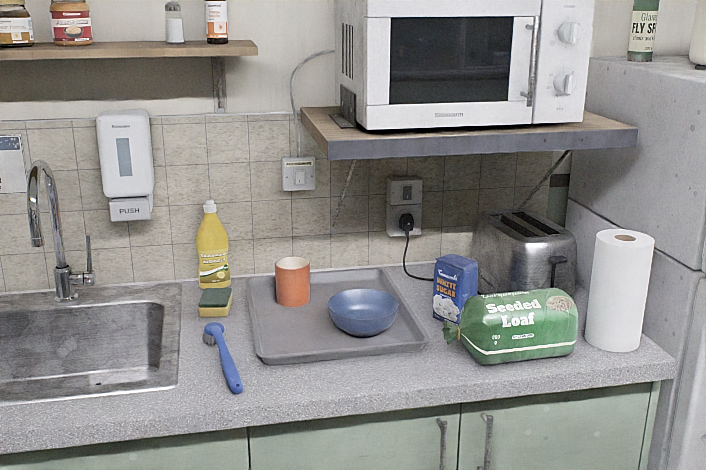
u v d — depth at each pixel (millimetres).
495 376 1389
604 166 1750
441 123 1432
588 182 1829
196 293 1756
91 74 1637
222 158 1749
